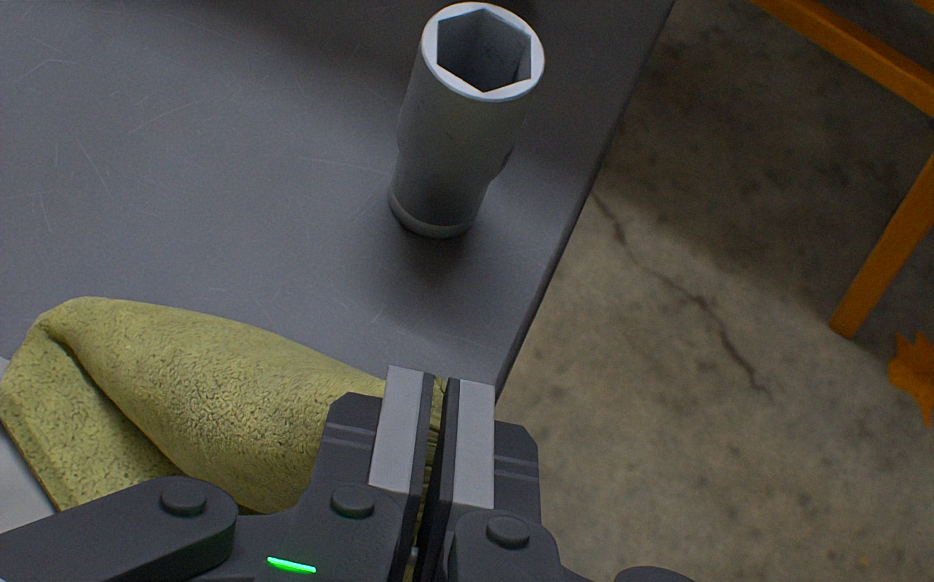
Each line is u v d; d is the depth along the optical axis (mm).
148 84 362
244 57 373
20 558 132
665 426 1204
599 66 400
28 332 298
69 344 300
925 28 1530
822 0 1517
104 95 357
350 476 168
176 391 265
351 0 392
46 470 282
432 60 305
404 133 329
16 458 287
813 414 1243
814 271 1326
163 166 350
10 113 348
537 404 1187
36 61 358
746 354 1260
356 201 358
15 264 328
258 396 243
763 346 1269
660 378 1227
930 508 1221
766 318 1286
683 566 1141
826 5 1514
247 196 351
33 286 326
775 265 1319
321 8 388
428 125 317
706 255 1307
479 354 343
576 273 1265
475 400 186
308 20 385
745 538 1166
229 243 343
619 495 1160
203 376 259
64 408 292
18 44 359
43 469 282
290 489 247
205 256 340
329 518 150
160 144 354
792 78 1448
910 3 1545
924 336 1309
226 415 248
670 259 1296
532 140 381
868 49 1059
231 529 145
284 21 383
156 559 136
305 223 351
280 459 236
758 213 1347
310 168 360
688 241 1311
